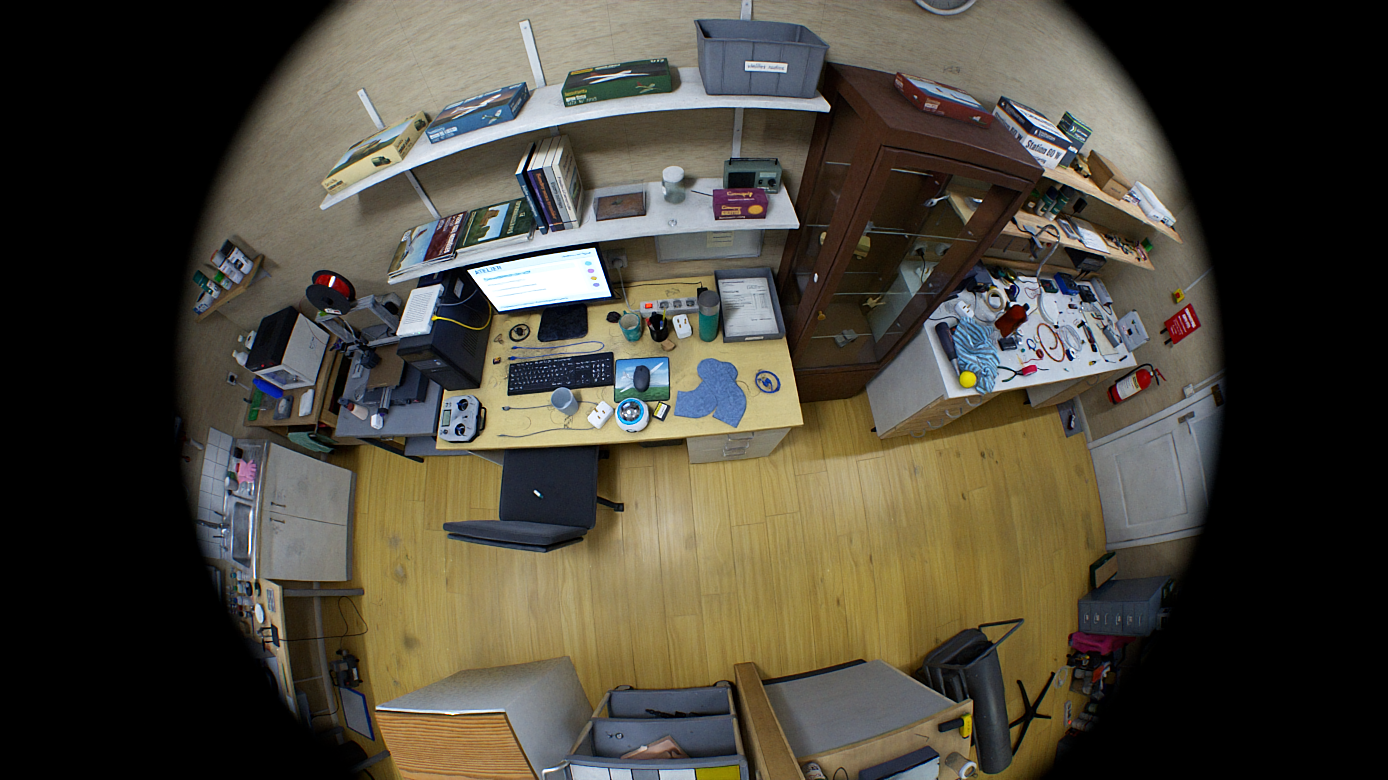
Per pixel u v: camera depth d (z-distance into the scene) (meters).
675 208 1.027
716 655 1.566
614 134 0.914
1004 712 0.916
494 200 1.050
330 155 0.653
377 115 0.615
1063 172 0.737
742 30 0.622
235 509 0.915
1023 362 1.291
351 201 0.844
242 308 1.024
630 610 1.666
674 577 1.742
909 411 1.607
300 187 0.687
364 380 1.377
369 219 0.945
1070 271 1.506
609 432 1.291
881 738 0.735
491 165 0.921
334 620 1.424
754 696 1.132
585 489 1.486
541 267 1.146
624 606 1.674
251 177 0.524
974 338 1.298
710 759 0.771
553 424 1.301
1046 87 0.605
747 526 1.849
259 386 1.053
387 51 0.468
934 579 1.672
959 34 0.555
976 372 1.182
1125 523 1.423
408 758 0.647
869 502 1.881
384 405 1.229
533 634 1.582
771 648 1.575
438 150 0.618
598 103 0.645
